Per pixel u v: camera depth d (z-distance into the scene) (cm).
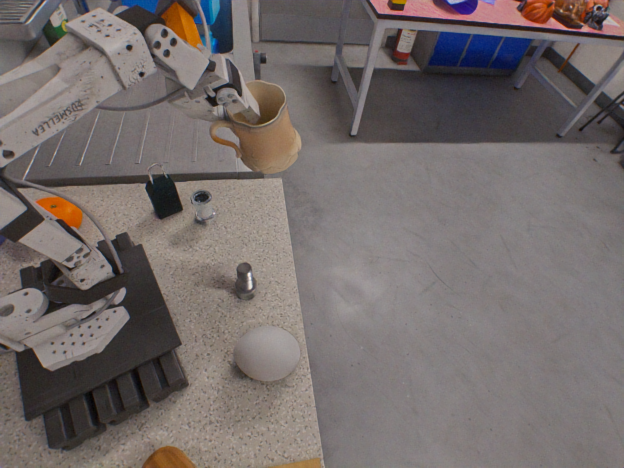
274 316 45.4
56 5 52.7
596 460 117.7
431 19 159.0
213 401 38.4
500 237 177.1
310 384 40.7
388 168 199.4
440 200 188.4
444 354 135.4
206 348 41.8
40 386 33.1
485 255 168.6
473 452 115.3
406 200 185.2
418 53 279.8
